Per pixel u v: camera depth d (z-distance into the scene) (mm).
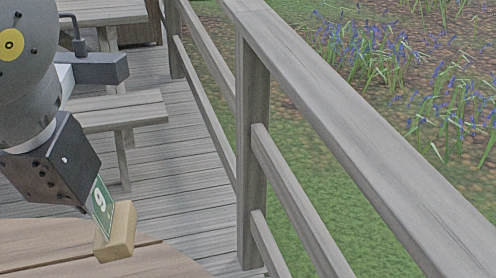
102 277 731
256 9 1425
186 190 2346
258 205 1766
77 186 490
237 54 1488
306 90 1005
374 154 816
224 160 2085
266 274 1936
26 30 315
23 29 313
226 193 2330
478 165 2517
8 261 756
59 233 807
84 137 498
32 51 324
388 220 716
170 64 3270
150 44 3841
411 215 692
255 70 1471
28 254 768
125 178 2320
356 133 870
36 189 490
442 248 639
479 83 2977
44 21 329
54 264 761
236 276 1910
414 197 724
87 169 507
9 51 309
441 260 622
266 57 1163
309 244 1194
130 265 751
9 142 403
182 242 2060
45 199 504
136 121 2017
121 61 505
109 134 2752
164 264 753
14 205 2248
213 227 2137
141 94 2196
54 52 356
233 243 2057
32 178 474
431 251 634
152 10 3628
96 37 3954
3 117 380
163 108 2092
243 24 1325
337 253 1104
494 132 2602
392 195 728
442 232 664
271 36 1251
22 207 2237
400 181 756
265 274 1934
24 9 311
